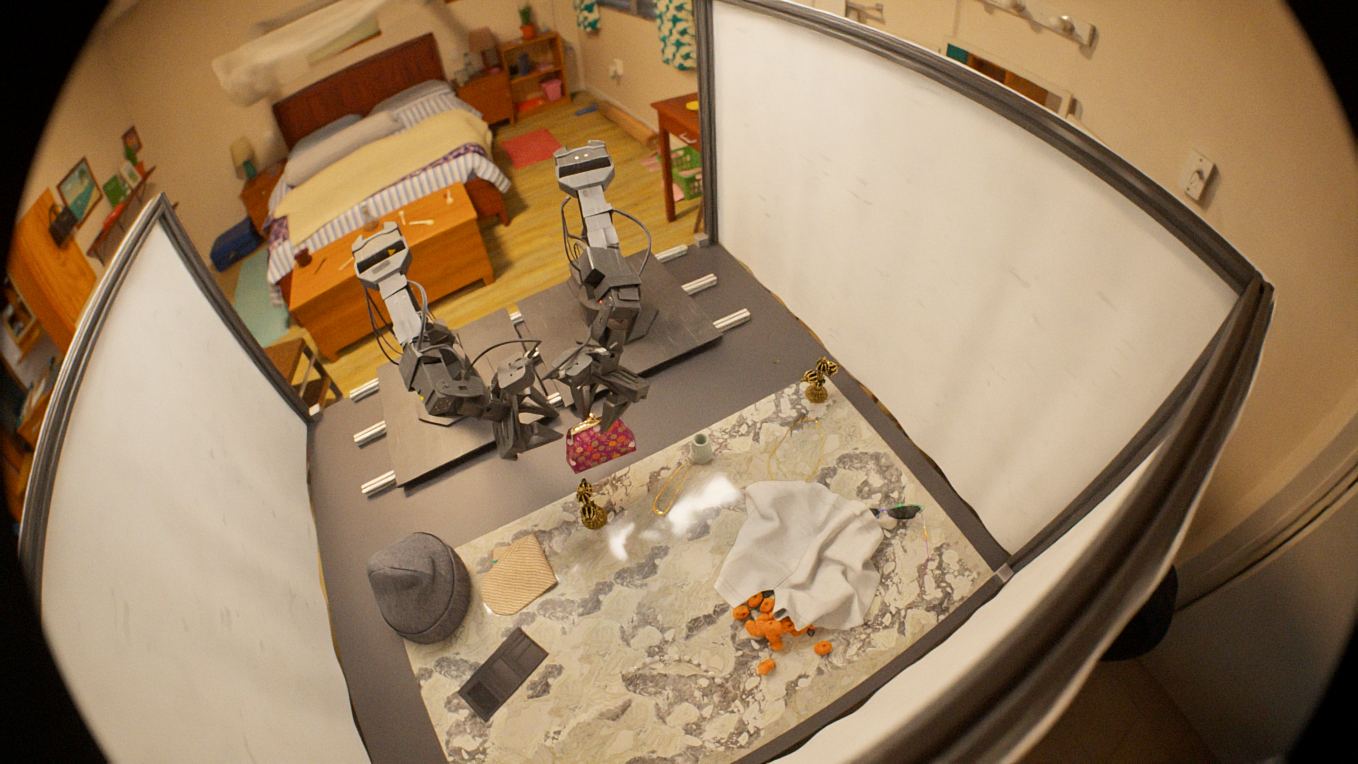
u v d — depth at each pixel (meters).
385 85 3.494
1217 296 0.376
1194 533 1.230
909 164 0.752
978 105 0.578
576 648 0.823
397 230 0.802
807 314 1.245
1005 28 1.204
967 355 0.820
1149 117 0.942
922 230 0.799
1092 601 0.171
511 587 0.887
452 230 2.435
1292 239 0.665
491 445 1.087
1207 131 0.793
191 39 2.072
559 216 3.166
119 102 1.808
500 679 0.780
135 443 0.441
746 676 0.788
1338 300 0.564
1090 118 1.123
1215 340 0.371
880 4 1.561
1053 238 0.572
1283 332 0.774
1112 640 1.333
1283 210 0.663
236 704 0.426
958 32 1.365
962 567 0.876
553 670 0.797
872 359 1.084
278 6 2.439
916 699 0.410
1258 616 0.829
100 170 1.665
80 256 1.466
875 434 1.069
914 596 0.852
